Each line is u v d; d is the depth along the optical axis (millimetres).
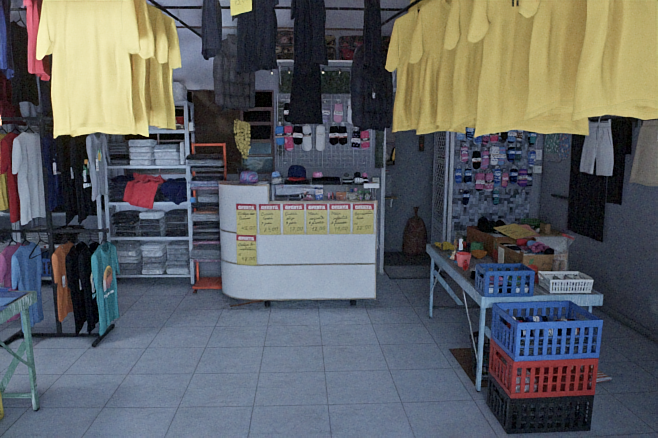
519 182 5858
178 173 5770
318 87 4505
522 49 2044
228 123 5706
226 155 5761
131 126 2423
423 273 6081
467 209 5975
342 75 5664
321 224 4695
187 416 2925
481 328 3142
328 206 4677
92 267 3795
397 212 7216
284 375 3456
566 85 1793
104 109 2386
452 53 2702
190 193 5440
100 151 3882
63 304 3917
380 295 5245
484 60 2080
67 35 2379
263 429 2801
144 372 3479
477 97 2346
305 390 3248
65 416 2896
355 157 5816
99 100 2423
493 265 3177
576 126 2064
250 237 4684
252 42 3234
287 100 5641
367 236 4741
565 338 2666
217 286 5285
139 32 2499
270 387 3286
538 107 1801
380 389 3262
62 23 2385
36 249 4093
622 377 3385
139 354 3772
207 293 5295
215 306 4884
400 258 6876
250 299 4785
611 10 1511
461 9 2319
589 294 3062
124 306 4861
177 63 3031
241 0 3183
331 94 5690
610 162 4427
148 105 2947
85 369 3508
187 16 5478
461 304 4583
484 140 5789
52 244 3943
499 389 2860
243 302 5009
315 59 3110
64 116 2444
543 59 1773
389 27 5606
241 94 4501
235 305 4759
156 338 4083
